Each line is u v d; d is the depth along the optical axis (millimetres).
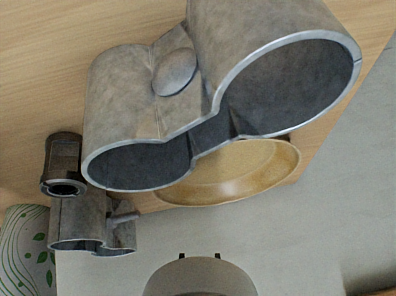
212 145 112
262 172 283
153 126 101
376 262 305
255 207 361
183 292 110
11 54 118
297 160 233
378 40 148
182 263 154
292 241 332
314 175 373
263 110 116
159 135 100
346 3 123
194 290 110
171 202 275
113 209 296
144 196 312
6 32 108
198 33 96
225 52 77
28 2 99
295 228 340
